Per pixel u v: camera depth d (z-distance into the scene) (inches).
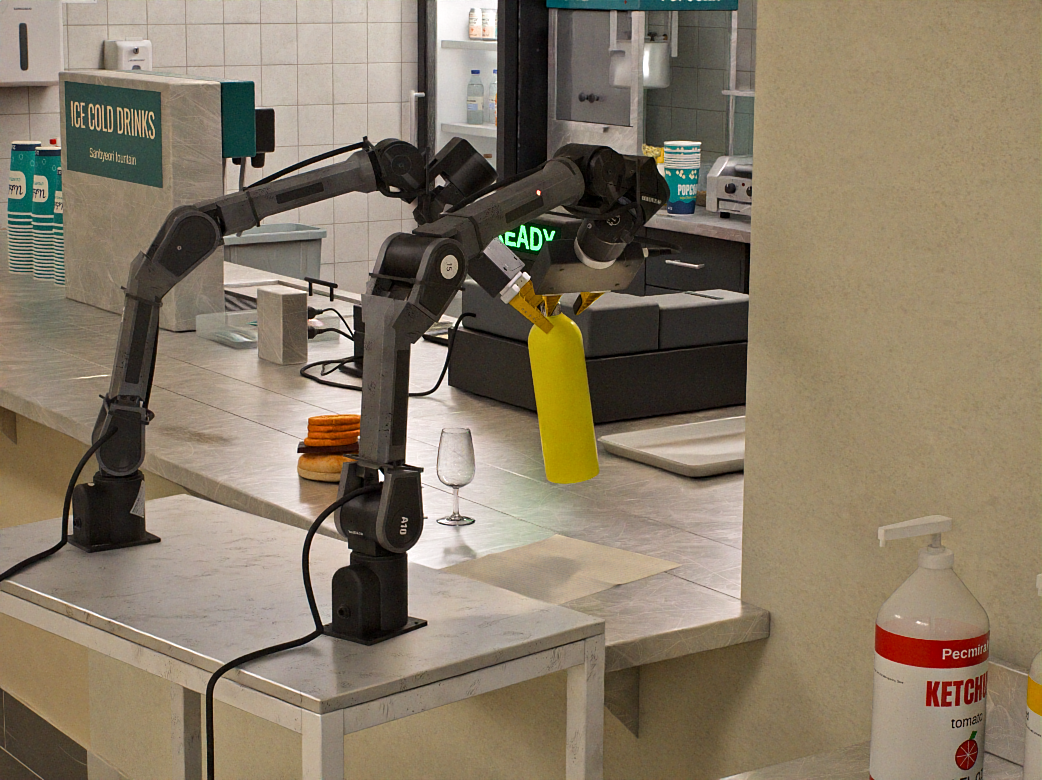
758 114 101.02
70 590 101.01
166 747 163.31
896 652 83.55
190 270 106.86
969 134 90.28
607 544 115.52
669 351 148.40
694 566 111.39
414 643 93.49
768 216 101.16
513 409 150.79
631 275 106.37
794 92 98.84
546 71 318.60
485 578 108.80
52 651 180.31
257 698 89.31
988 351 90.63
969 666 83.22
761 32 100.27
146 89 180.95
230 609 98.22
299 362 167.52
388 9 331.43
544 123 319.88
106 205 189.93
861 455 97.60
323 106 327.79
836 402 98.61
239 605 98.85
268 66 321.54
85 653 174.50
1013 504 90.33
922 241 93.13
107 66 306.27
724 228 277.31
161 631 94.89
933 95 91.74
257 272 217.54
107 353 171.32
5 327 183.24
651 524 119.77
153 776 165.84
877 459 96.77
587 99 308.50
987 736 90.82
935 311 92.91
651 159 102.83
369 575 93.83
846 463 98.46
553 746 120.37
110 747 172.20
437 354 172.07
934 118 91.83
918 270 93.50
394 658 91.43
